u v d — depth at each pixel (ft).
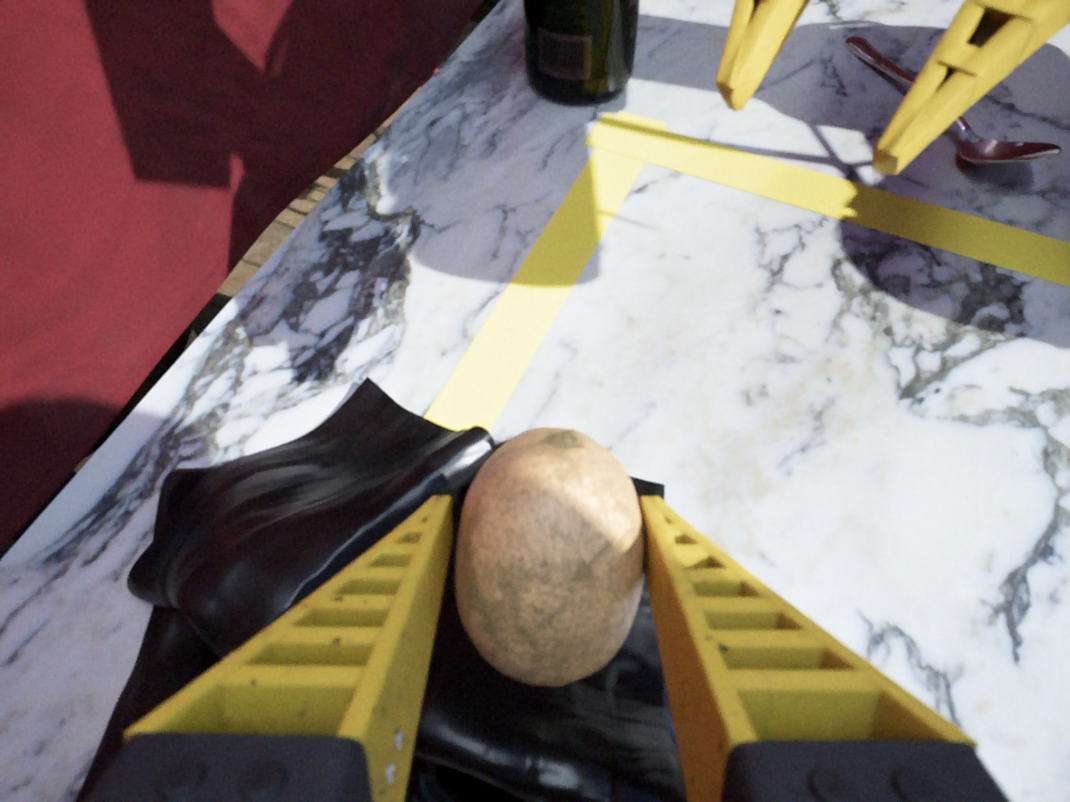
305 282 1.004
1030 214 1.000
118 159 0.787
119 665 0.733
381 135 1.169
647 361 0.901
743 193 1.052
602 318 0.941
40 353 0.770
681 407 0.862
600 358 0.907
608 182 1.079
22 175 0.693
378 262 1.017
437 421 0.869
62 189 0.737
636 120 1.154
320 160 1.104
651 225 1.027
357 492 0.666
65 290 0.778
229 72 0.892
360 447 0.809
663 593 0.371
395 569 0.363
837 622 0.718
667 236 1.014
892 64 1.173
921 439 0.822
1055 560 0.738
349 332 0.952
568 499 0.387
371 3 1.041
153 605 0.761
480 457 0.670
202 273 0.967
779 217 1.022
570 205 1.057
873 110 1.138
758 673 0.275
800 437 0.832
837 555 0.754
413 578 0.353
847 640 0.708
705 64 1.226
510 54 1.272
